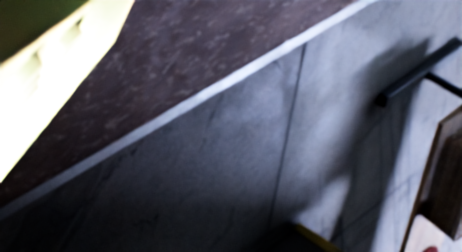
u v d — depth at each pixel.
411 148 3.653
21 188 2.159
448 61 3.443
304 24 2.696
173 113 2.443
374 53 3.079
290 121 2.892
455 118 3.274
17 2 0.058
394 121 3.428
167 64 2.335
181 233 2.742
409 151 3.652
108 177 2.376
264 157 2.880
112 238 2.508
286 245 3.180
